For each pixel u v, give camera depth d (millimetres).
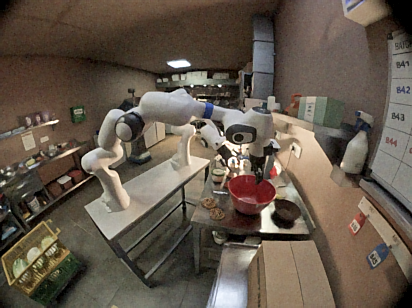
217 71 4775
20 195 943
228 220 689
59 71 1609
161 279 991
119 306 677
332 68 416
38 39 725
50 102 1637
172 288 917
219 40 2152
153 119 445
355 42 212
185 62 3638
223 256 521
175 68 4492
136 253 1224
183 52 2878
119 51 2266
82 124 2517
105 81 2868
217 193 912
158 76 5281
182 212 1866
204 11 1218
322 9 302
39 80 1275
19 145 1173
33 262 414
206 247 867
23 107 1127
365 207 245
